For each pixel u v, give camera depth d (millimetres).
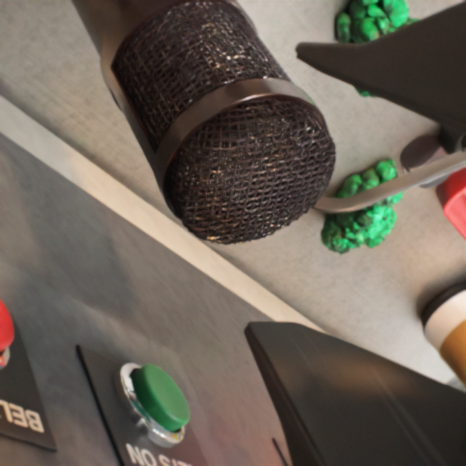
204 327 381
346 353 177
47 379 229
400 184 447
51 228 307
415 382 171
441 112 113
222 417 326
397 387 168
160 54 238
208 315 398
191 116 217
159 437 255
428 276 634
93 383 248
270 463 336
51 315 256
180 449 267
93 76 383
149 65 263
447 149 510
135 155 429
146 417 253
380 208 497
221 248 511
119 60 249
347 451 147
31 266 272
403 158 516
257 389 386
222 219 248
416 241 592
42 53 364
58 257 295
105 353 271
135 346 296
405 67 122
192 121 217
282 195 234
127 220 389
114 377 261
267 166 222
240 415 345
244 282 512
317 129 223
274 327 183
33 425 205
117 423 243
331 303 606
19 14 345
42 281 272
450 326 641
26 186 313
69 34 362
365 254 578
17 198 298
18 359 220
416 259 609
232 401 348
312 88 444
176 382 305
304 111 221
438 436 155
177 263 411
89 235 335
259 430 352
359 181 504
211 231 243
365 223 500
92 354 260
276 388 164
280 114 214
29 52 361
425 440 153
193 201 221
